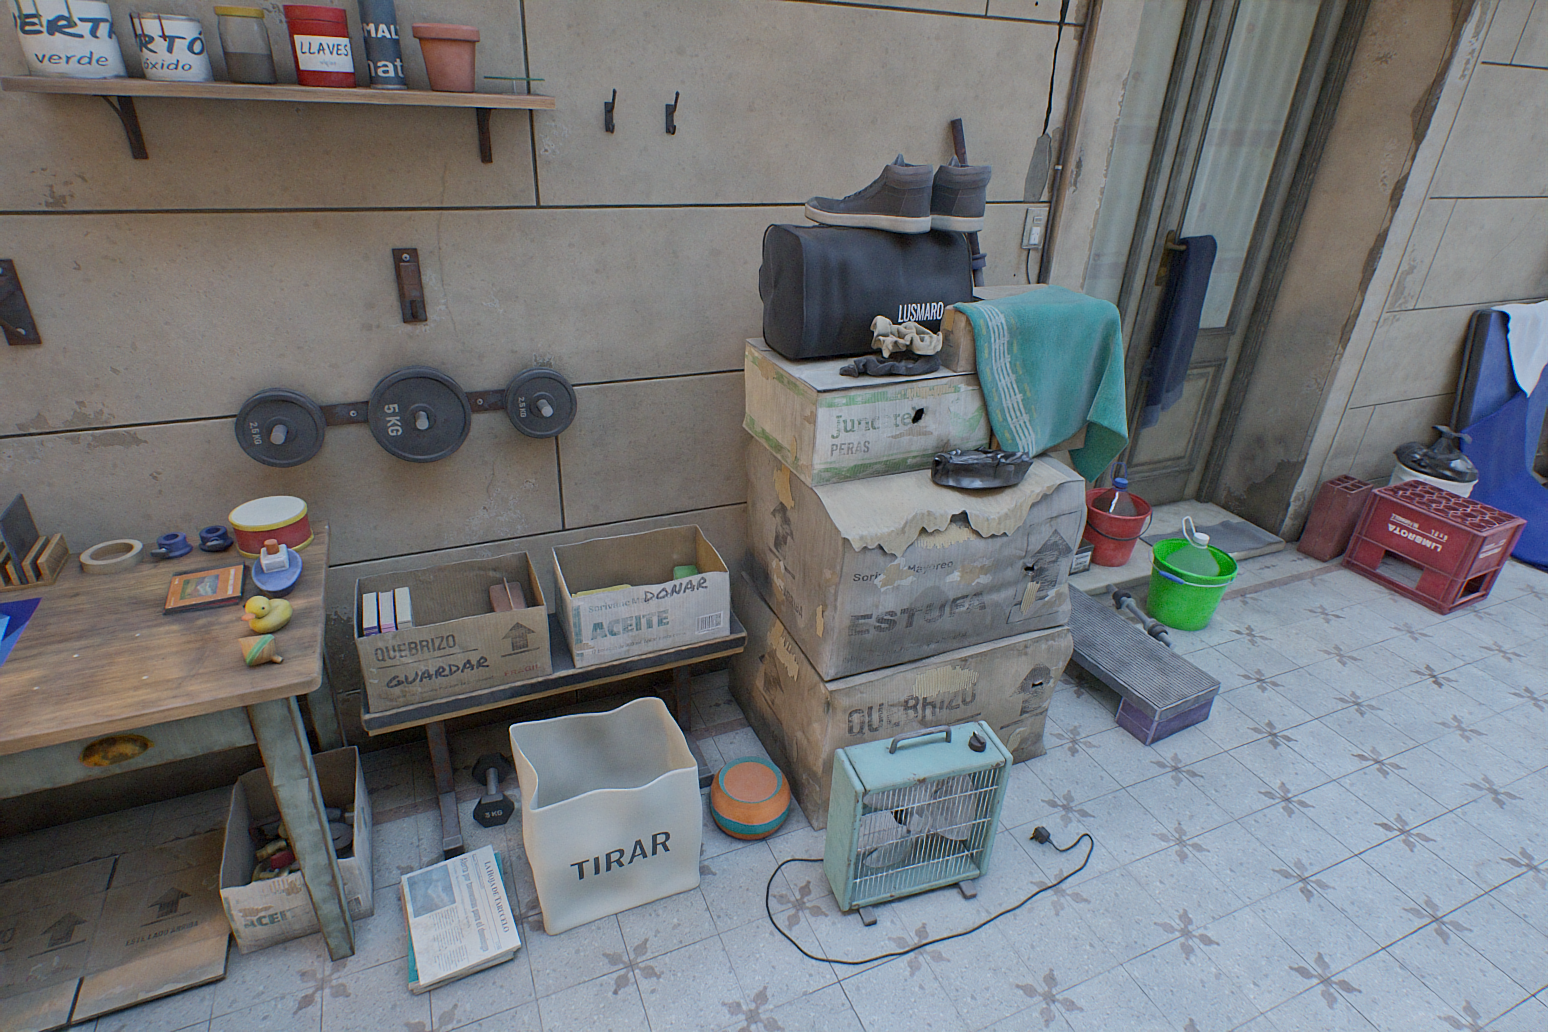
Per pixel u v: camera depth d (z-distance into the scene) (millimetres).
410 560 2115
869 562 1819
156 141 1560
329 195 1706
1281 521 3597
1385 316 3298
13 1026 1597
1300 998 1794
